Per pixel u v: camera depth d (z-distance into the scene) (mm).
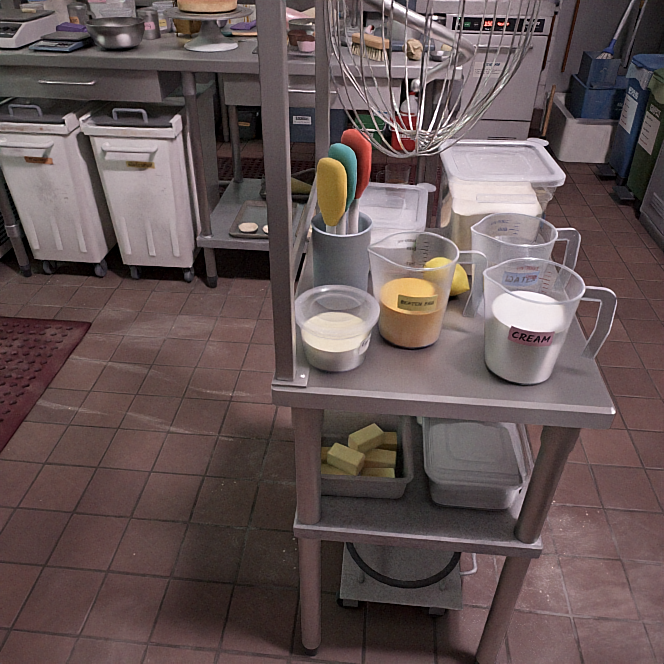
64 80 2052
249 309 2393
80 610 1376
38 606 1383
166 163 2188
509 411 792
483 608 1392
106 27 1950
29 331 2236
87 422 1870
